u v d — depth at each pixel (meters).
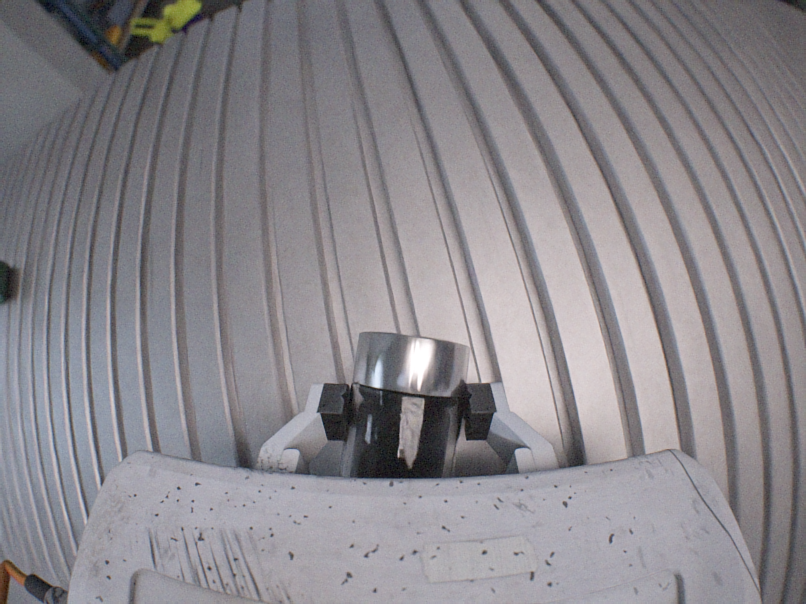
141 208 0.203
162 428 0.168
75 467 0.172
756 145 0.168
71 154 0.238
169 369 0.175
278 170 0.193
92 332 0.189
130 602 0.051
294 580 0.064
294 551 0.071
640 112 0.177
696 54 0.189
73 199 0.221
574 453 0.154
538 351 0.156
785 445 0.122
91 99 0.258
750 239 0.156
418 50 0.203
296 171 0.191
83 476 0.168
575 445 0.153
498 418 0.118
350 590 0.063
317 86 0.205
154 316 0.184
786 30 0.186
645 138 0.172
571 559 0.066
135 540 0.065
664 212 0.162
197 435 0.176
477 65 0.195
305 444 0.117
